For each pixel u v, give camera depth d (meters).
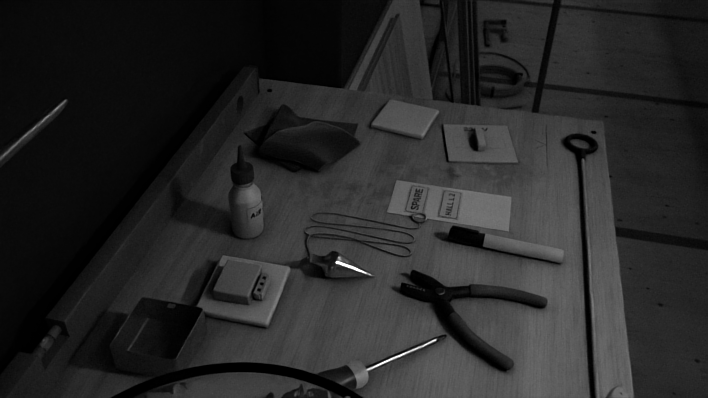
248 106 1.114
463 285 0.802
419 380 0.693
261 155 0.990
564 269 0.827
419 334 0.742
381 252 0.845
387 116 1.087
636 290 1.929
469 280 0.809
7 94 0.633
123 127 0.846
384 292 0.791
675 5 3.615
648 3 3.631
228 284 0.758
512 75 2.921
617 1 3.646
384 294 0.788
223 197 0.928
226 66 1.145
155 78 0.908
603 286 0.805
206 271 0.814
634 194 2.287
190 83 1.017
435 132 1.068
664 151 2.497
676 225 2.161
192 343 0.701
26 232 0.691
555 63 3.050
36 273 0.717
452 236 0.853
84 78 0.750
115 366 0.701
